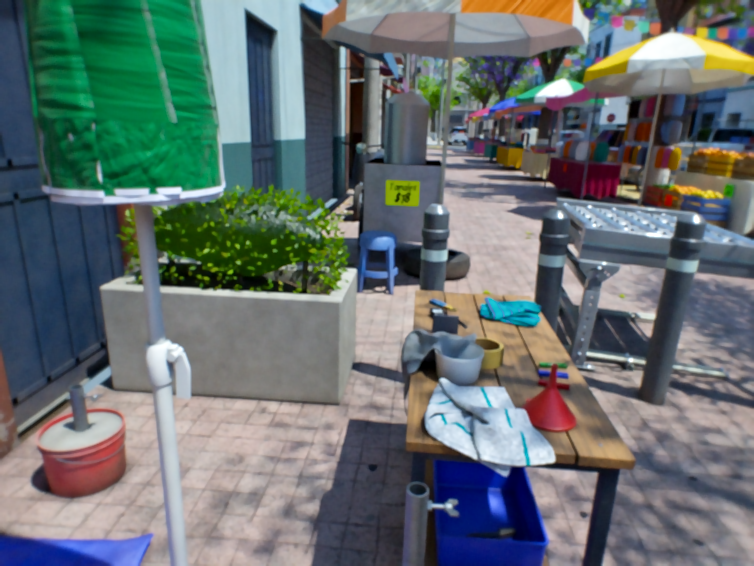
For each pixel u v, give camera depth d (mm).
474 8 3126
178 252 2355
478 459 967
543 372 1282
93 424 1833
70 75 651
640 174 12437
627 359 2844
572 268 3107
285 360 2328
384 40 4882
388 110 4562
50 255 2241
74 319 2419
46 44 653
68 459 1692
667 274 2359
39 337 2193
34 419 2178
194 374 2385
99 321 2595
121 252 2766
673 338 2393
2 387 1924
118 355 2386
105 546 1541
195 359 2362
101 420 1866
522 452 971
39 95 680
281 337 2296
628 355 2896
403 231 4698
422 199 4599
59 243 2281
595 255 2670
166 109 695
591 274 2667
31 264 2136
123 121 671
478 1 3124
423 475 1041
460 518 1450
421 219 4653
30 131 2096
